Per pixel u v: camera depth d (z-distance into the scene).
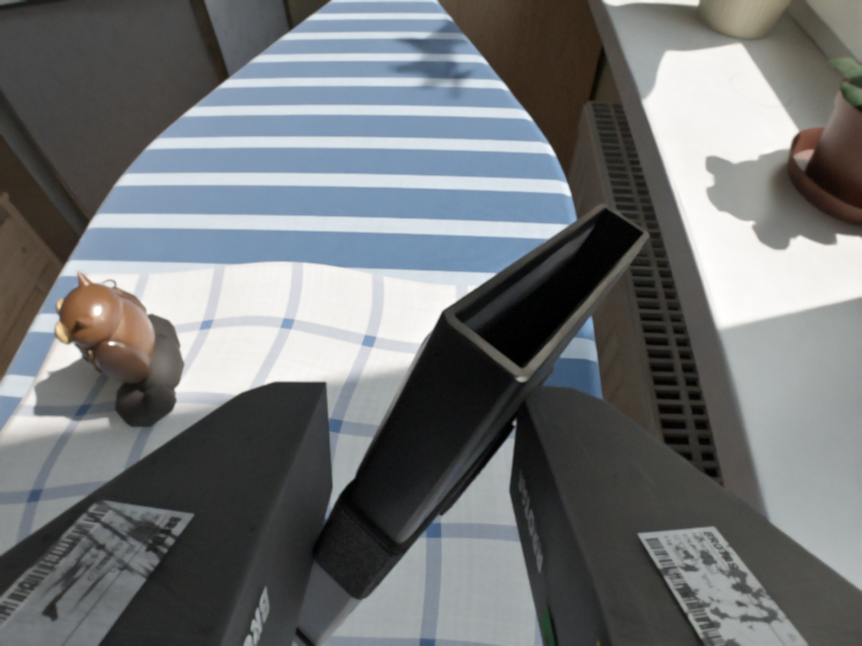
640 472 0.070
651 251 0.530
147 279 0.312
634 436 0.079
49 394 0.265
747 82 0.493
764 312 0.327
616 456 0.074
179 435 0.076
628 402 0.475
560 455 0.074
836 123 0.354
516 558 0.218
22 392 0.267
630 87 0.499
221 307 0.298
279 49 0.478
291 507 0.069
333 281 0.308
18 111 0.796
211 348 0.282
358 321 0.291
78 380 0.271
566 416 0.085
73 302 0.210
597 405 0.089
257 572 0.054
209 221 0.341
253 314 0.294
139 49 0.707
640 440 0.078
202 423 0.079
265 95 0.430
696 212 0.381
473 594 0.210
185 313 0.296
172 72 0.739
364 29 0.497
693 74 0.499
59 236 1.561
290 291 0.303
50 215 1.621
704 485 0.067
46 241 1.550
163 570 0.051
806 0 0.530
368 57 0.463
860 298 0.332
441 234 0.330
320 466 0.090
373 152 0.380
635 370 0.461
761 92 0.483
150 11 0.658
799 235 0.367
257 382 0.270
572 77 0.953
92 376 0.272
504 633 0.200
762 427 0.280
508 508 0.230
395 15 0.515
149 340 0.240
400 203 0.348
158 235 0.335
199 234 0.335
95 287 0.218
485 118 0.403
